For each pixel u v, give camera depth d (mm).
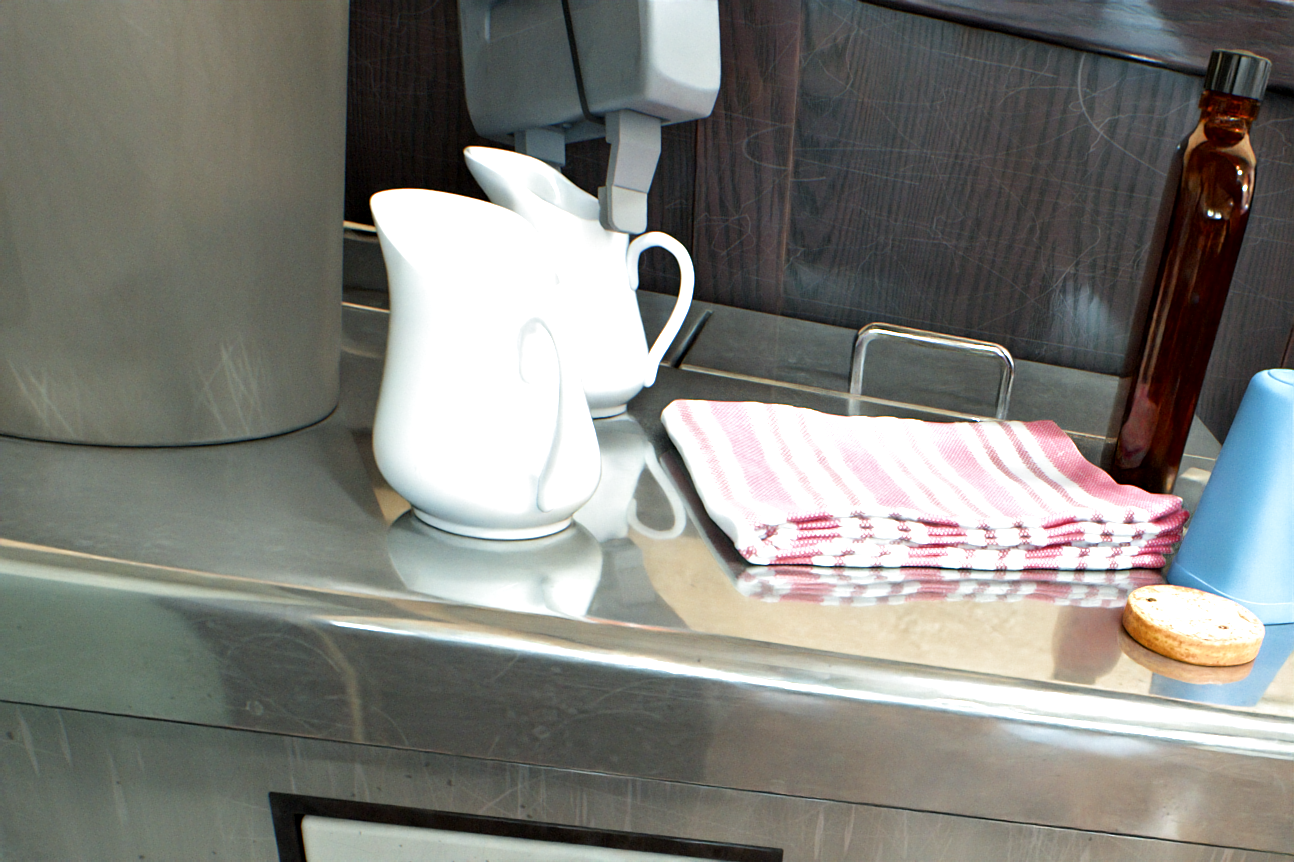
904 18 836
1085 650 482
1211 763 461
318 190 495
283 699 425
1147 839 506
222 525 435
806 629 451
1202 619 504
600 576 458
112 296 446
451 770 469
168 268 452
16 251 426
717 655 429
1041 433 669
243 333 484
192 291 462
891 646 452
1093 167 892
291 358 508
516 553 461
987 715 444
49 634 407
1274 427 506
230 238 464
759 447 580
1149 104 872
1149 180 898
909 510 511
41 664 413
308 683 422
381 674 421
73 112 411
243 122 451
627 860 492
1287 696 479
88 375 457
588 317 586
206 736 455
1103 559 563
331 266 520
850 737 446
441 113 852
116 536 413
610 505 522
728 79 847
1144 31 837
